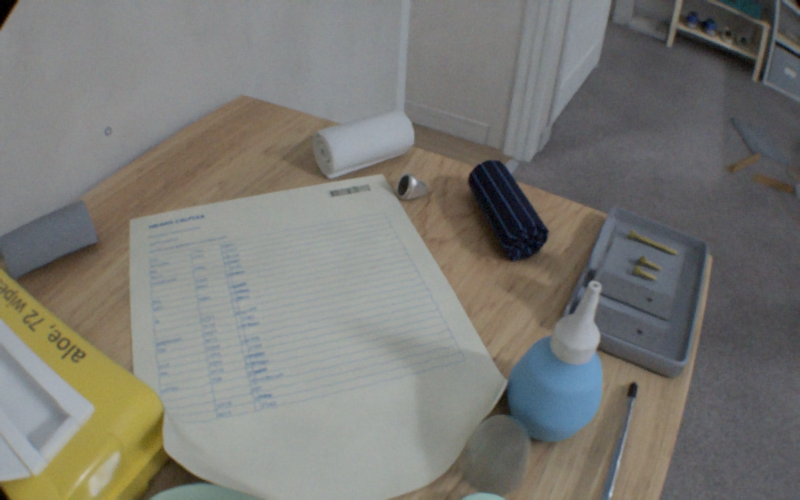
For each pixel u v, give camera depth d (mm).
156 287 386
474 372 349
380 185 489
